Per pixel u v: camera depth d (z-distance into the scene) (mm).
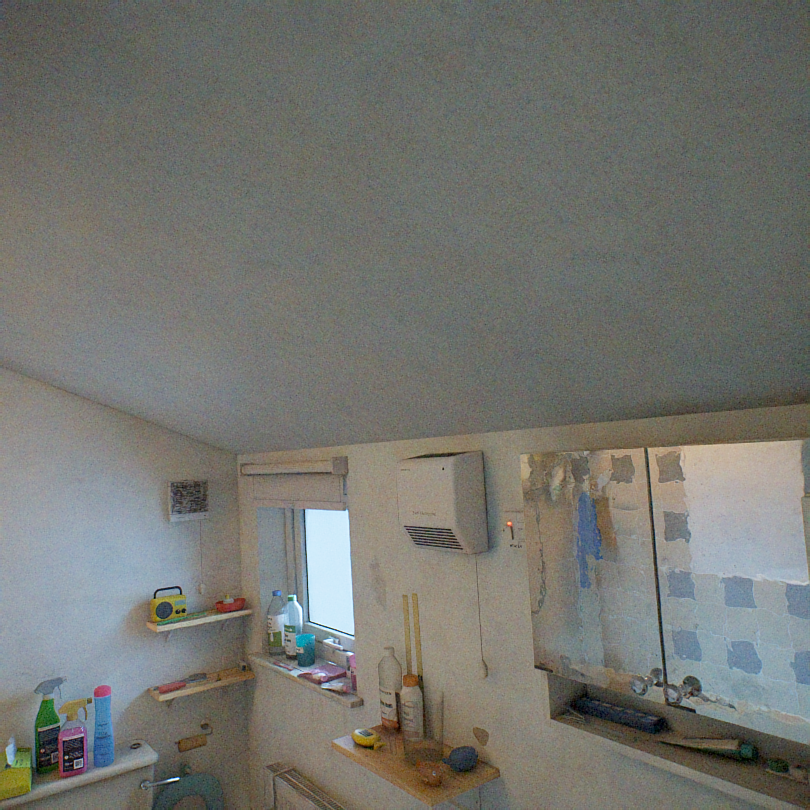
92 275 1392
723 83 588
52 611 2493
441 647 1859
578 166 730
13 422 2478
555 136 697
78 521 2572
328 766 2339
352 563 2219
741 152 655
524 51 609
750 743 1179
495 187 799
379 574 2096
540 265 931
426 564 1912
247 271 1186
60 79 816
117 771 2363
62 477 2555
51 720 2380
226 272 1212
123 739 2591
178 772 2695
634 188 740
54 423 2557
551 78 630
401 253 996
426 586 1912
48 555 2503
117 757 2440
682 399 1227
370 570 2135
